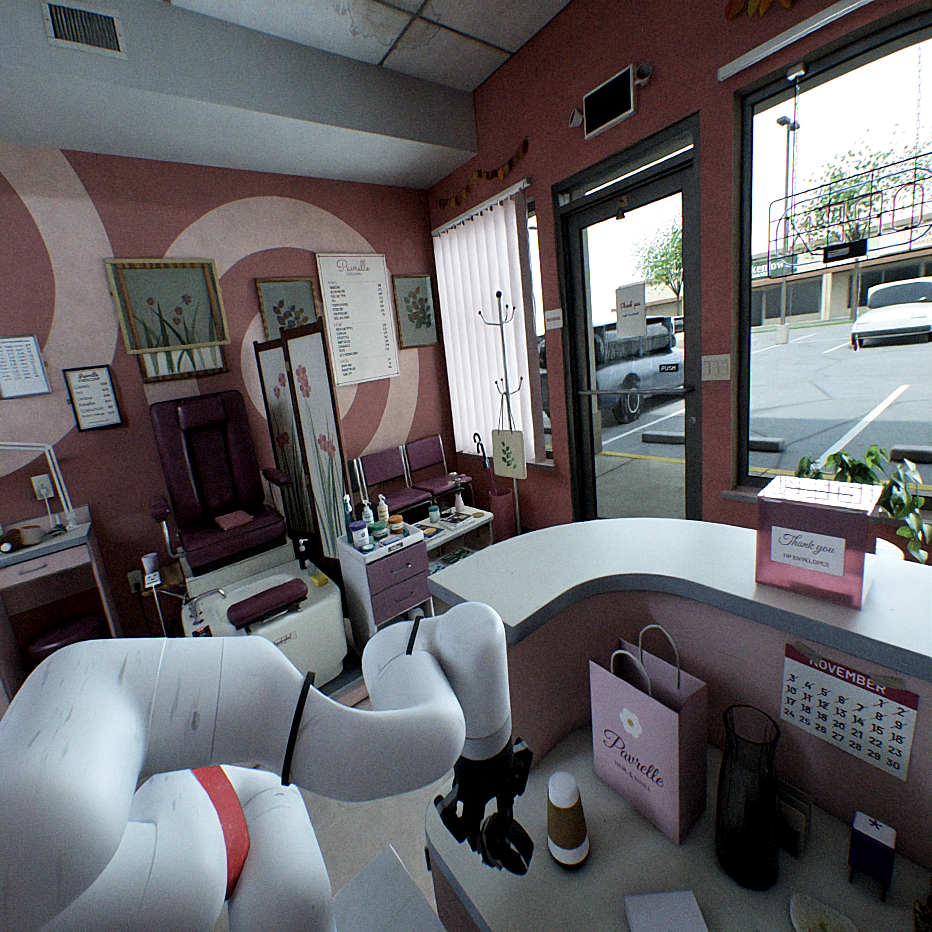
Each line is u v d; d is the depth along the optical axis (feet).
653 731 2.199
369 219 12.096
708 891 2.008
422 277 13.256
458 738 1.245
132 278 9.028
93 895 1.125
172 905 1.223
